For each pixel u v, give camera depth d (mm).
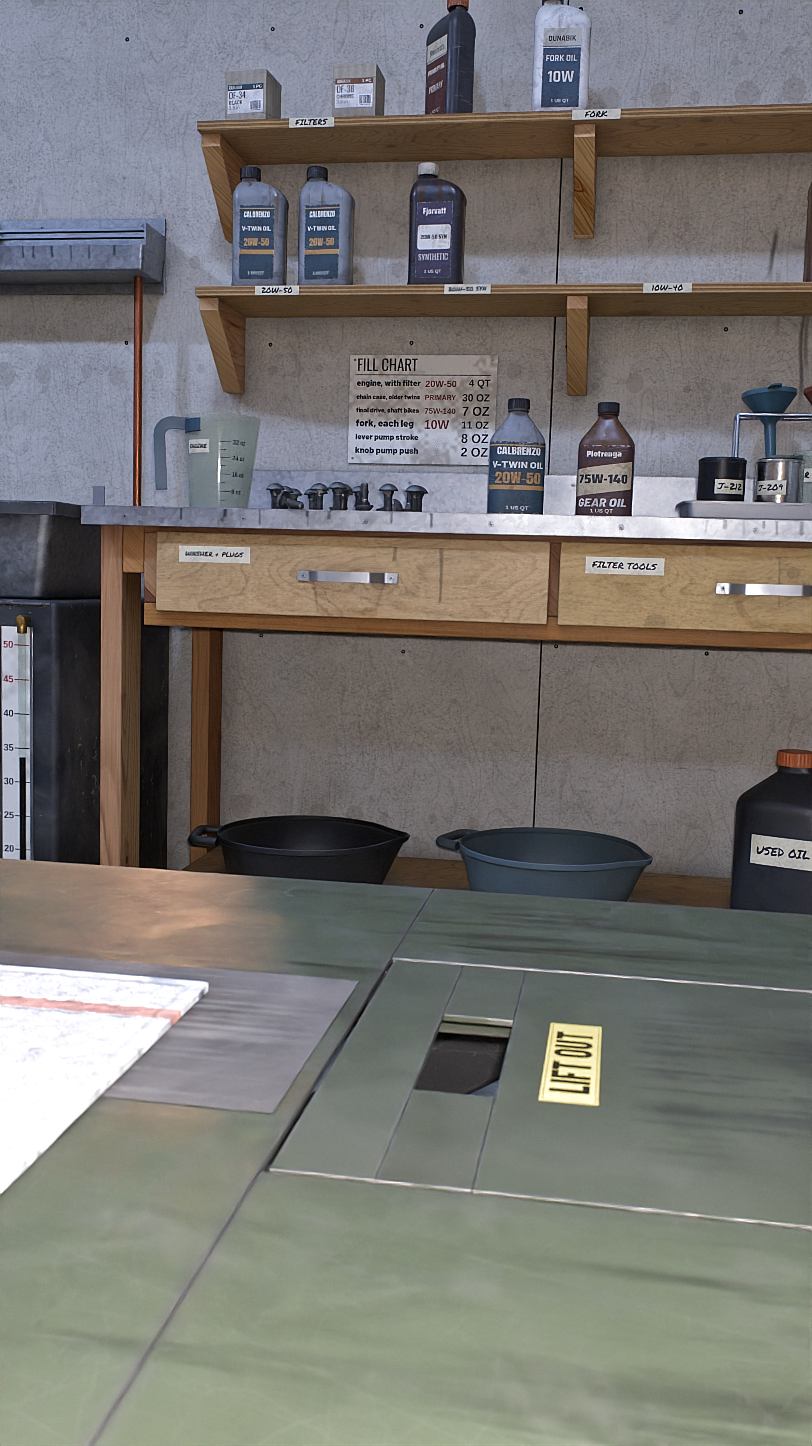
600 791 2616
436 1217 496
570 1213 502
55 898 958
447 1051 915
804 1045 695
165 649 2670
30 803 2190
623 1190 523
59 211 2673
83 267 2551
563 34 2319
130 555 2131
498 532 1995
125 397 2692
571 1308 436
